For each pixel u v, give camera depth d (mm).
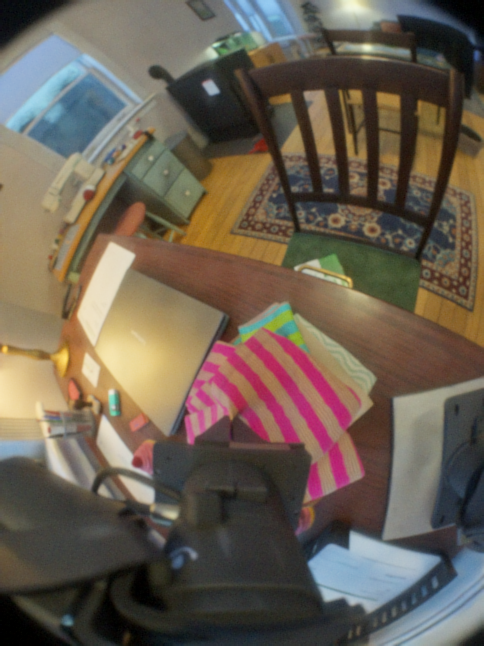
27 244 929
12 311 882
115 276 523
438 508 139
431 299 789
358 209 1005
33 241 963
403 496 174
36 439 361
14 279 928
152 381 352
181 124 1429
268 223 1231
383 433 219
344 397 207
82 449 462
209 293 365
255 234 1254
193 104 1168
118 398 429
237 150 1532
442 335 206
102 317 515
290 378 245
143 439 377
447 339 202
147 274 455
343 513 212
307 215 1131
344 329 265
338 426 199
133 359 385
